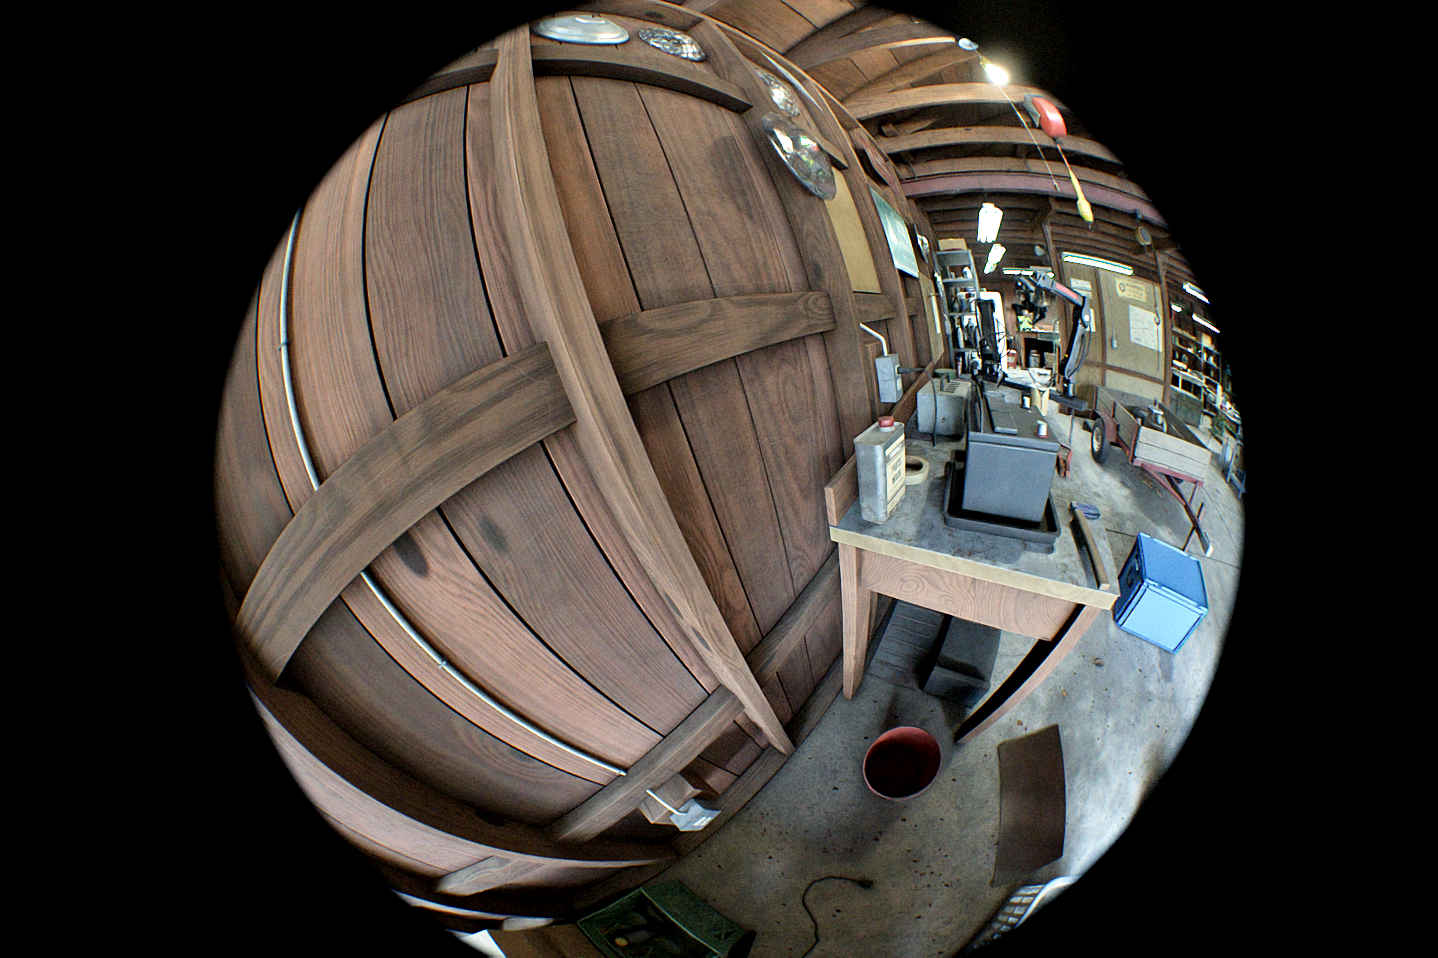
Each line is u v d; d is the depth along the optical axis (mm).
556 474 320
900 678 942
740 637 597
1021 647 769
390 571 169
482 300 198
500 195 144
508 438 224
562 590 326
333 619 100
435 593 210
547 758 306
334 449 107
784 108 366
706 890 377
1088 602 214
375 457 130
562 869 278
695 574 354
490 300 205
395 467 147
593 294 285
